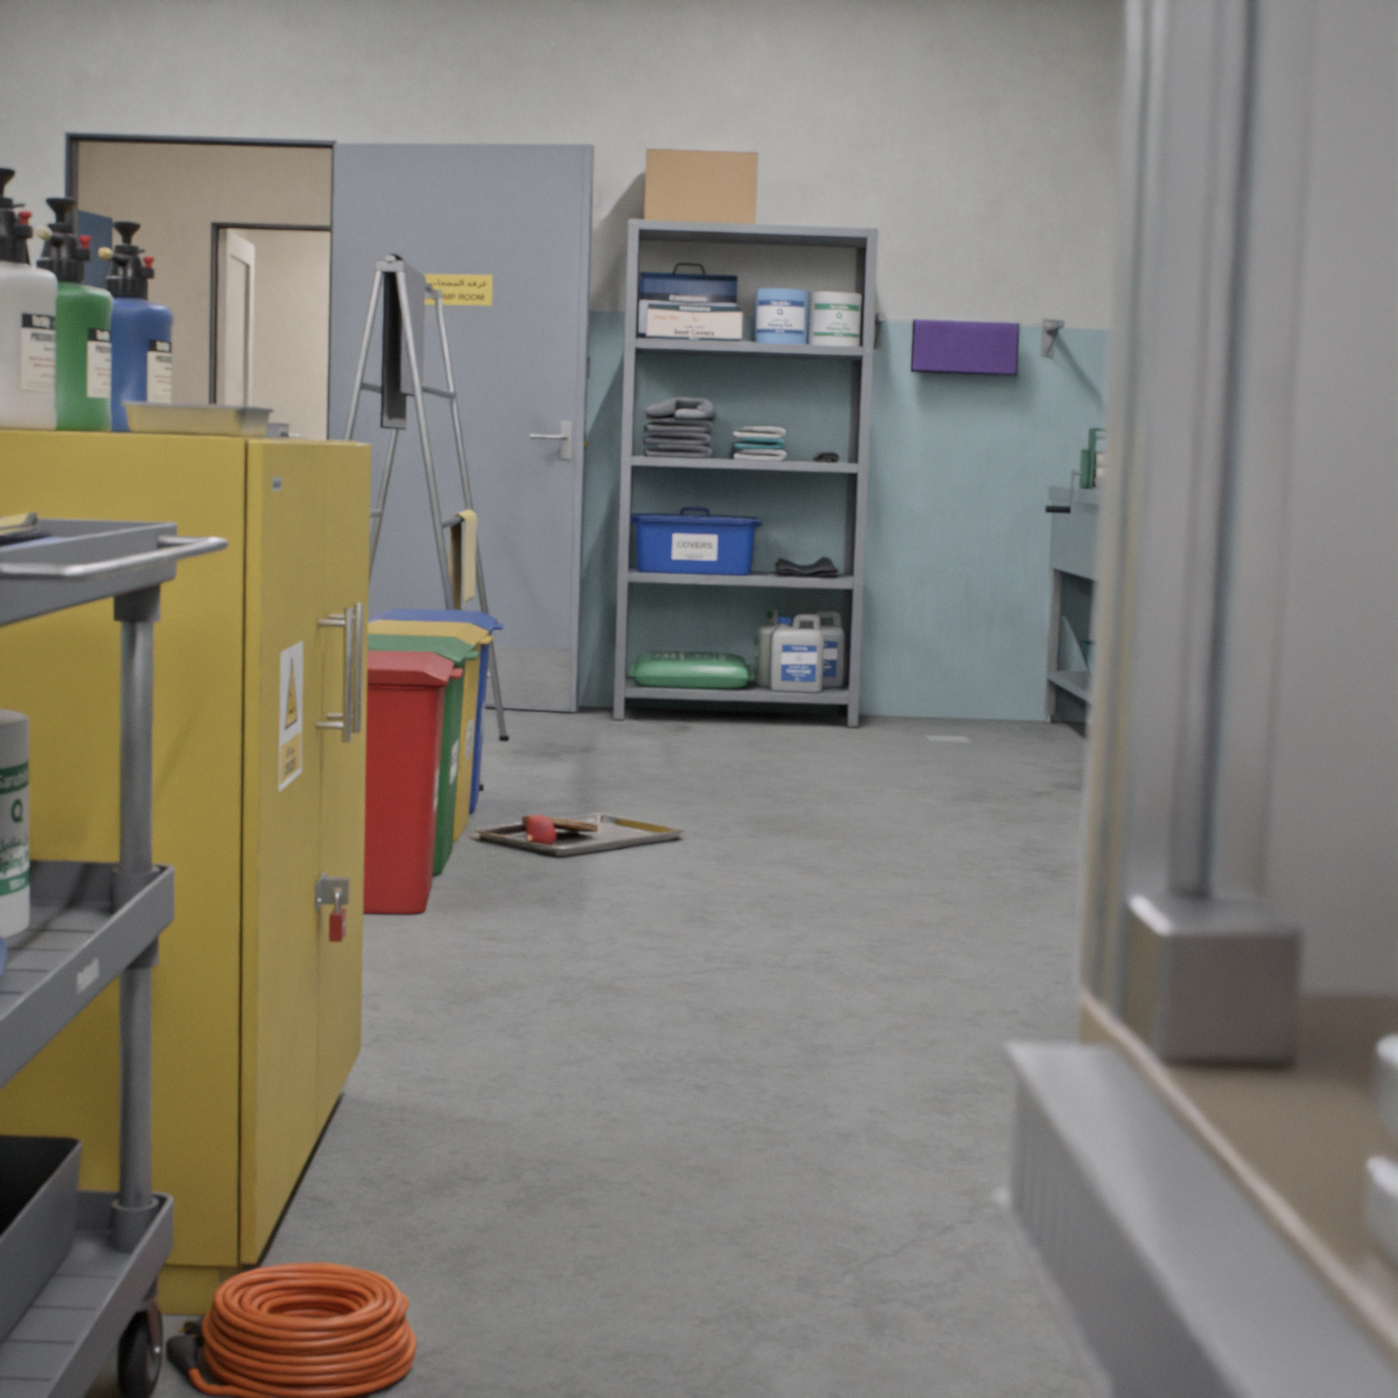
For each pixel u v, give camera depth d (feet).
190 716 7.845
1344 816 2.073
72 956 5.911
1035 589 27.848
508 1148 10.197
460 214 26.672
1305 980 2.089
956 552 27.777
